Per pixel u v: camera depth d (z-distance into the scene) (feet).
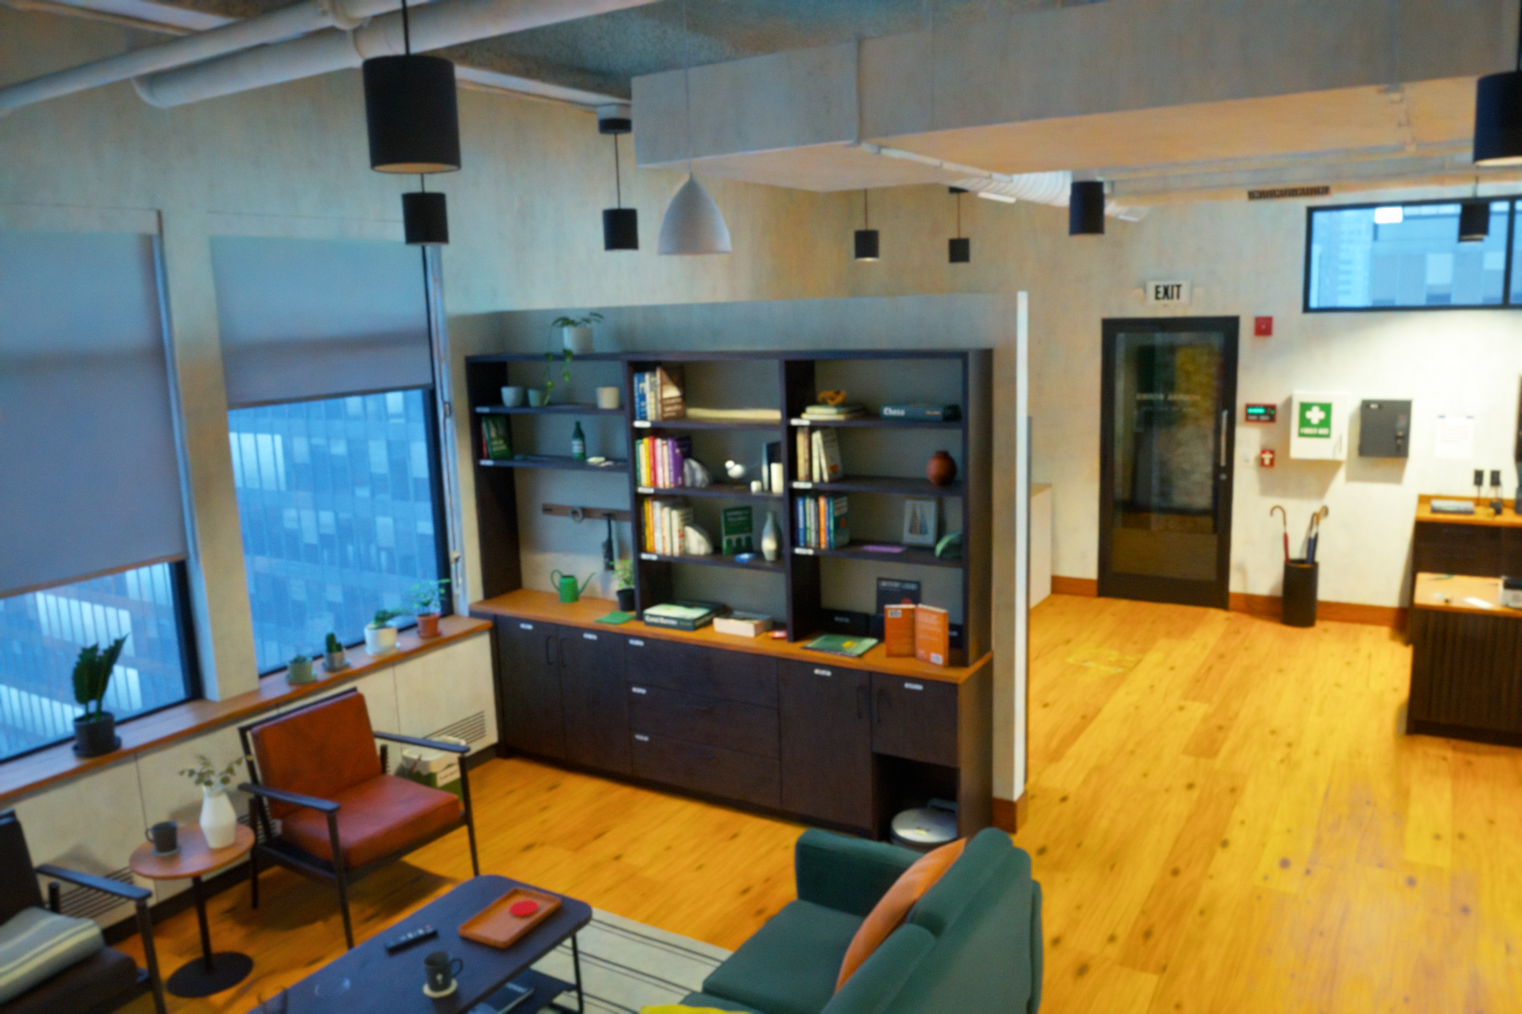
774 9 14.764
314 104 16.726
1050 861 15.885
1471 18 8.617
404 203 12.172
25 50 13.237
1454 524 23.733
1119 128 11.073
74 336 14.165
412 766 17.469
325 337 17.407
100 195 14.129
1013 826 16.728
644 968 13.606
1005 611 16.297
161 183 14.802
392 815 14.878
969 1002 9.580
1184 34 9.700
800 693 16.701
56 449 14.064
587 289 22.309
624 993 13.113
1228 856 15.809
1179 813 17.189
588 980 13.393
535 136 20.785
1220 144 12.481
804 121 11.689
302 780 15.275
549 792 18.769
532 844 16.940
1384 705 21.254
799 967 11.101
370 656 17.919
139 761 14.523
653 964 13.685
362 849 14.188
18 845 12.283
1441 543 23.918
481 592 20.338
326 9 8.087
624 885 15.641
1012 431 15.800
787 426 16.553
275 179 16.255
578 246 22.000
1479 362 24.340
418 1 7.858
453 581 19.980
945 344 16.096
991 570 16.188
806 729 16.752
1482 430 24.521
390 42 9.684
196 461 15.491
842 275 31.490
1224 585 27.902
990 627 16.303
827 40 16.802
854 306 16.727
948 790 17.183
